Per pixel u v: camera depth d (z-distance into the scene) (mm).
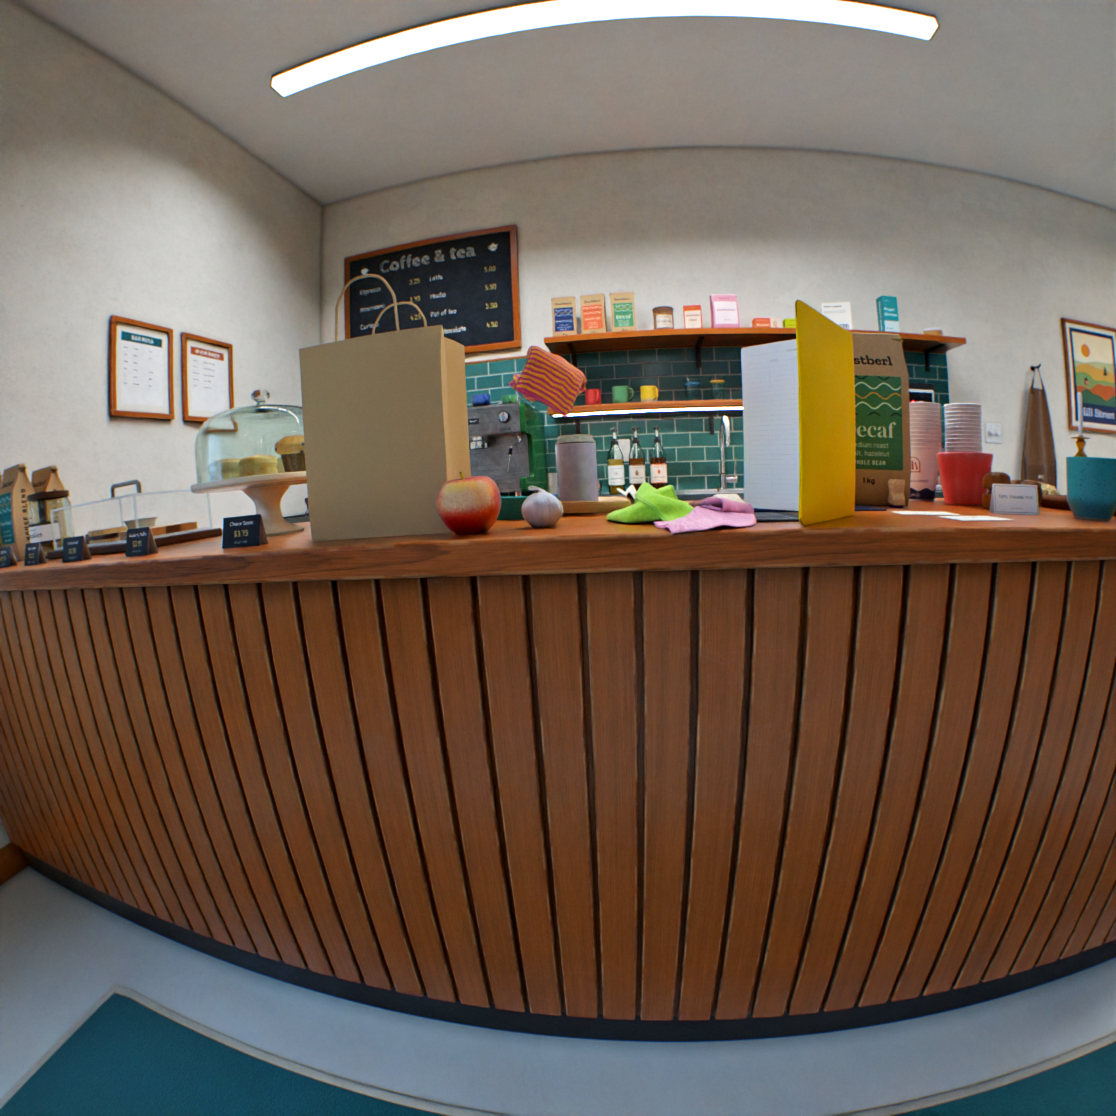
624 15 1356
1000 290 2277
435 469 646
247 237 2099
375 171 2428
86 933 863
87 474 1411
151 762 760
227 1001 793
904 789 591
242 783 730
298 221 2485
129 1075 544
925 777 588
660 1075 694
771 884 640
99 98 1052
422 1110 624
